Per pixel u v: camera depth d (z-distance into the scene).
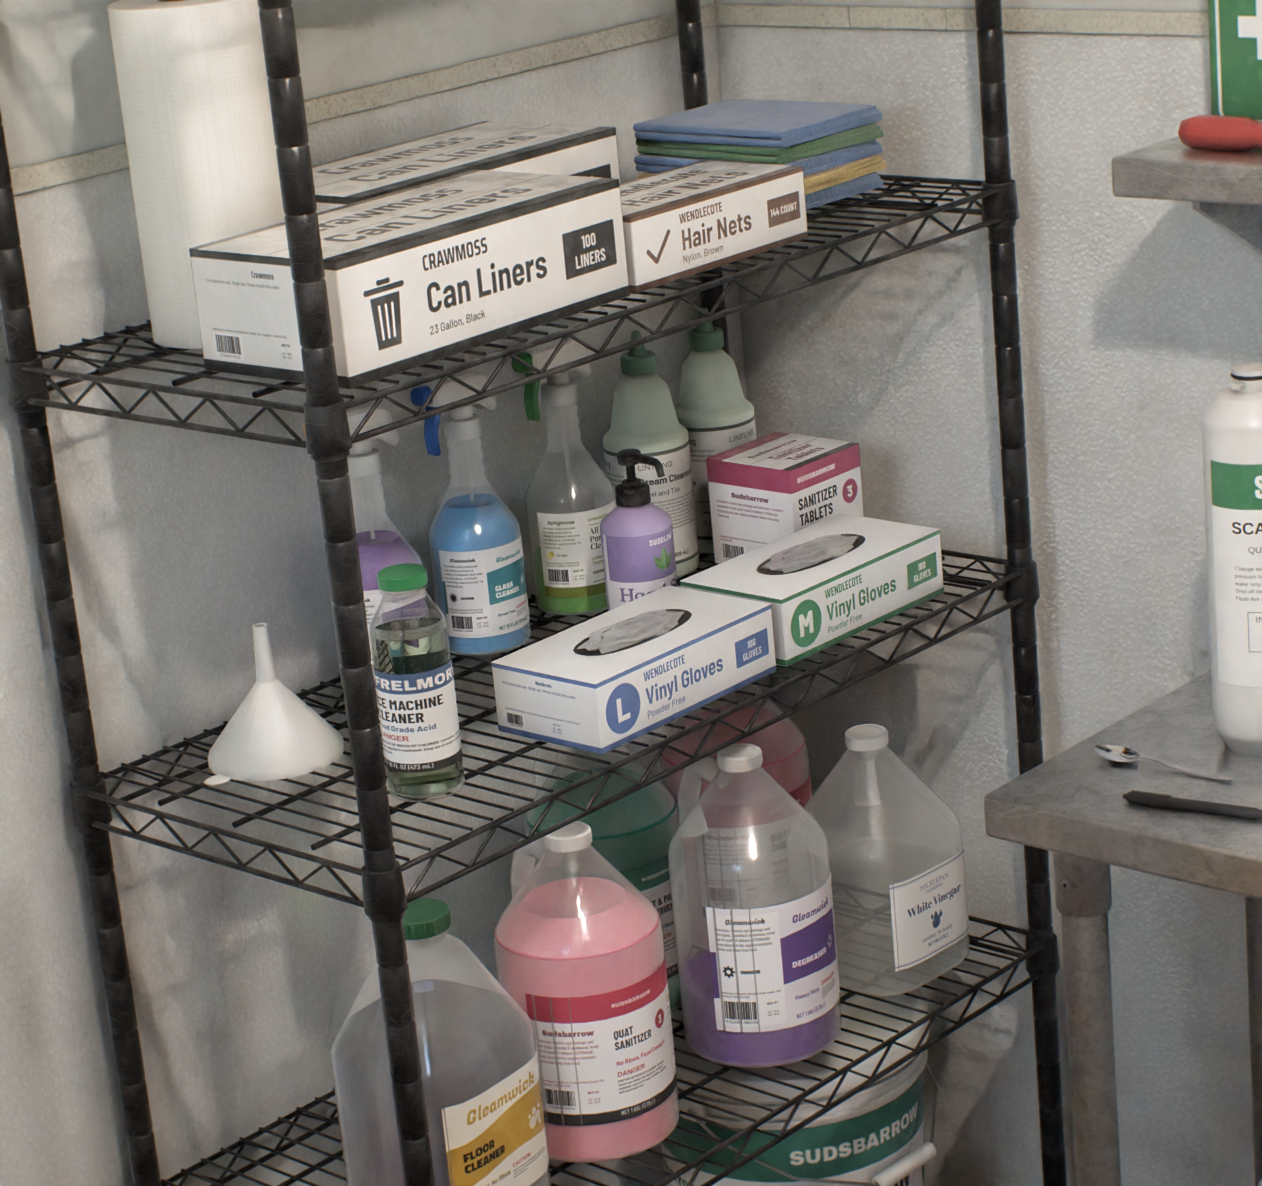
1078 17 2.941
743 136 2.904
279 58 2.282
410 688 2.572
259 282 2.432
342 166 2.788
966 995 3.093
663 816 3.053
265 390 2.441
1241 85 2.730
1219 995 3.155
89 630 2.745
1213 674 2.747
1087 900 2.727
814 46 3.171
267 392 2.442
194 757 2.854
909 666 3.316
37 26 2.619
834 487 3.087
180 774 2.817
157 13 2.506
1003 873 3.307
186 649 2.830
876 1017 3.186
